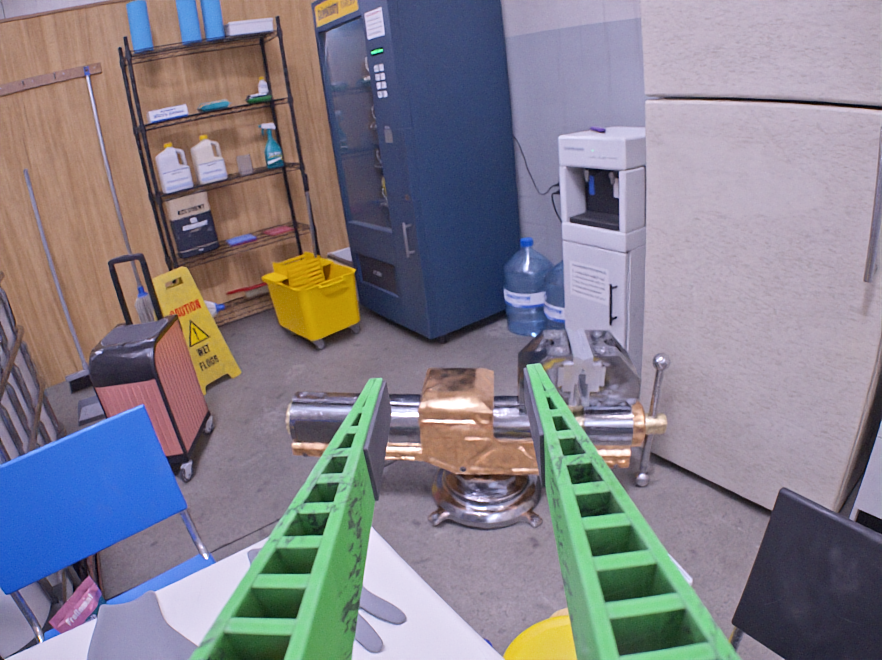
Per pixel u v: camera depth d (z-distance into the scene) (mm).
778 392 1373
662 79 1353
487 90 2599
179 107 2769
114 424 936
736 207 1314
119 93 2780
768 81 1128
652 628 74
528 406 149
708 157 1330
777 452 1424
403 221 2642
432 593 609
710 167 1336
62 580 1144
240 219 3441
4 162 2493
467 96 2540
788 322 1293
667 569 79
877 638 493
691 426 1659
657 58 1341
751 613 642
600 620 72
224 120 3201
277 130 3384
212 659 72
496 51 2566
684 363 1610
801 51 1037
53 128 2610
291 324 3045
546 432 122
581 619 81
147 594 610
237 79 3172
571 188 2158
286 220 3634
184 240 3026
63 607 759
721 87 1230
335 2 2480
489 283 2943
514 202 2898
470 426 1590
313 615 79
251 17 3101
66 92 2597
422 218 2577
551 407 137
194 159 2930
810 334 1251
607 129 2153
